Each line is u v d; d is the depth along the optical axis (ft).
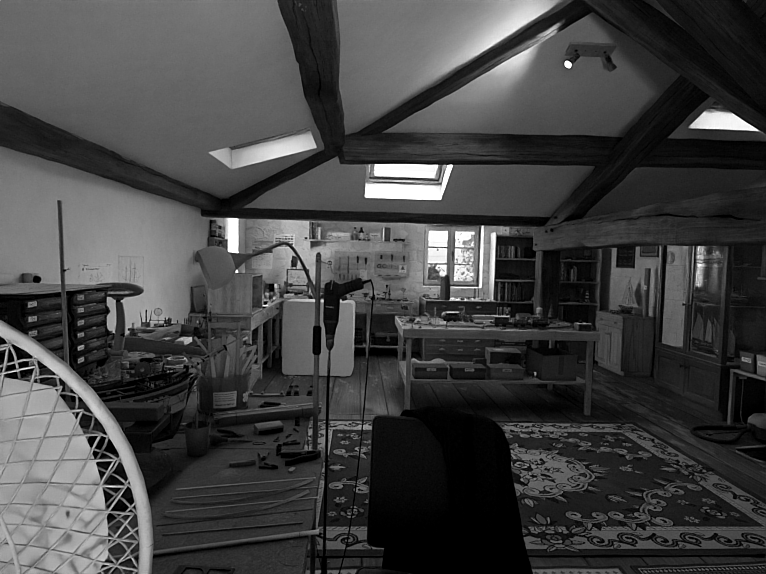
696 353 15.916
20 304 5.605
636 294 22.139
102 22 5.576
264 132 11.162
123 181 11.142
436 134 13.257
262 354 19.688
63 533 1.305
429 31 8.402
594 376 20.600
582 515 9.081
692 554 7.929
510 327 15.372
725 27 6.470
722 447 12.782
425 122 13.020
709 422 14.837
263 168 14.608
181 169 12.445
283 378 18.897
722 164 13.689
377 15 7.162
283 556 3.345
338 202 17.184
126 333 12.113
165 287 14.492
